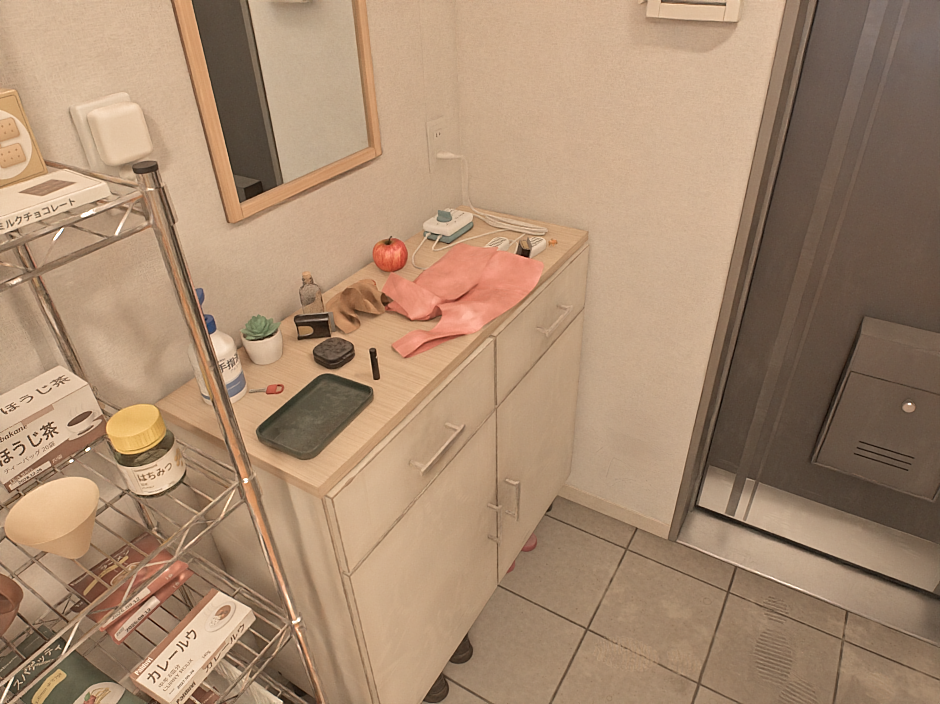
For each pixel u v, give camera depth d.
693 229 1.394
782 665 1.578
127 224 0.901
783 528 1.863
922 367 1.348
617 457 1.860
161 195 0.534
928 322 1.374
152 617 1.143
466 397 1.152
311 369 1.074
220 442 0.943
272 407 0.994
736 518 1.937
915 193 1.266
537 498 1.712
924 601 1.702
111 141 0.798
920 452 1.443
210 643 0.841
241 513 1.064
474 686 1.563
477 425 1.230
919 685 1.518
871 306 1.422
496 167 1.578
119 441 0.661
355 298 1.190
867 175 1.296
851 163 1.300
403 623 1.187
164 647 0.837
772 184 1.381
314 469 0.880
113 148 0.803
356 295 1.183
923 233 1.294
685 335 1.538
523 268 1.304
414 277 1.335
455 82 1.504
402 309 1.203
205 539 1.208
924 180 1.246
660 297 1.521
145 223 0.540
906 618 1.663
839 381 1.544
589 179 1.463
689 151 1.313
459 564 1.351
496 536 1.508
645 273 1.510
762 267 1.510
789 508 1.816
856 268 1.398
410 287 1.197
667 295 1.509
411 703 1.337
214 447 0.984
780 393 1.650
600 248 1.540
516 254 1.337
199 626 0.862
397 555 1.088
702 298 1.465
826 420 1.564
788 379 1.618
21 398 0.739
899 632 1.635
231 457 0.708
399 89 1.335
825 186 1.348
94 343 0.907
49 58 0.752
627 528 1.953
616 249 1.518
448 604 1.361
